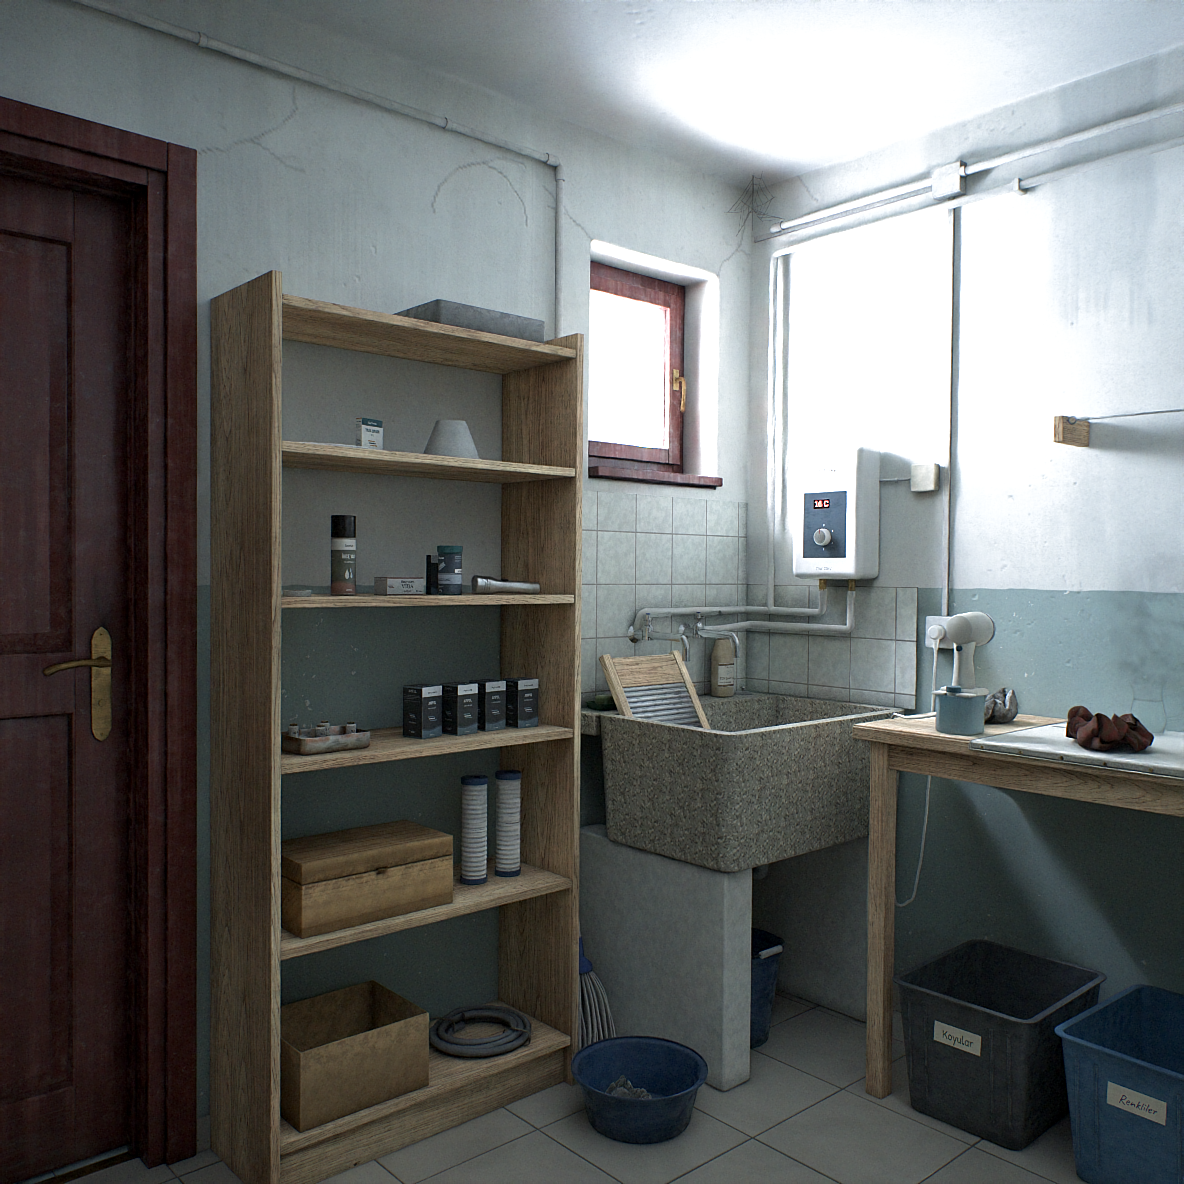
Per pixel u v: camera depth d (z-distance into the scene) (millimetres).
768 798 2544
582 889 2883
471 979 2702
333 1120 2138
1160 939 2467
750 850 2512
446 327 2259
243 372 2093
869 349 3042
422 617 2584
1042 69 2546
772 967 2743
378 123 2475
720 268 3274
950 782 2864
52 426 2129
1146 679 2484
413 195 2542
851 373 3088
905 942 2970
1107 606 2550
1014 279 2718
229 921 2165
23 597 2098
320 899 2125
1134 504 2502
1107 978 2558
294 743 2140
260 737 2048
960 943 2845
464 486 2656
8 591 2080
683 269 3200
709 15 2310
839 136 2940
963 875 2837
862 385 3061
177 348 2161
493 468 2349
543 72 2583
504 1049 2431
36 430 2107
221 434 2176
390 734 2413
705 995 2548
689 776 2548
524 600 2415
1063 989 2546
